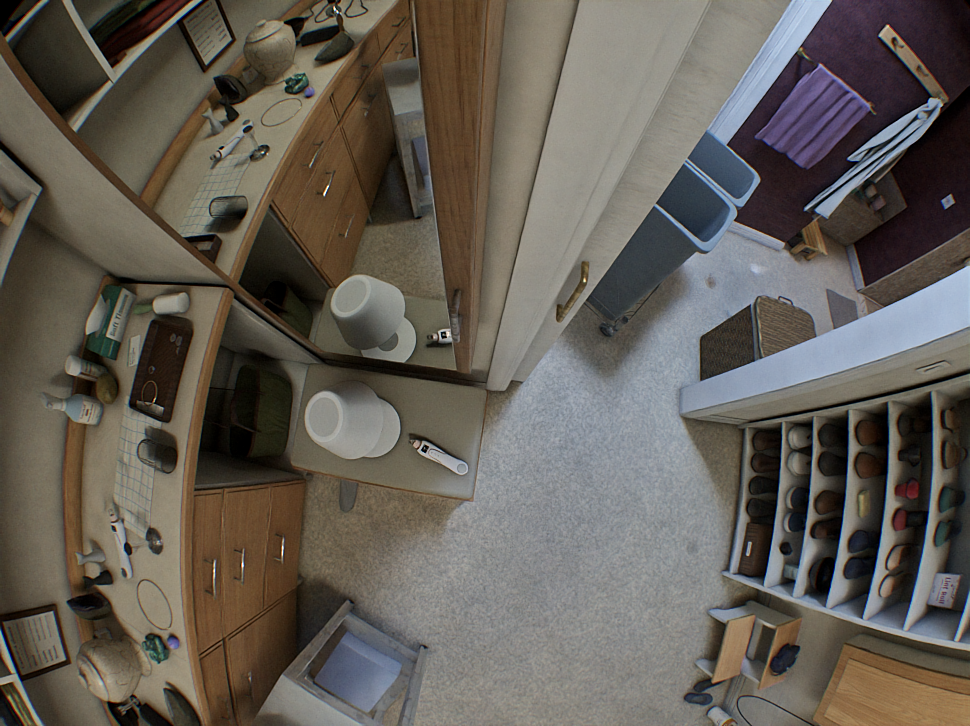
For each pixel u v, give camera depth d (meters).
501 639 1.442
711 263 1.894
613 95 0.240
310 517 1.499
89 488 0.616
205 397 0.729
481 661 1.412
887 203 1.522
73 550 0.523
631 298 1.371
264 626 1.006
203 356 0.724
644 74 0.212
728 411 1.486
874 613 0.618
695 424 1.696
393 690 1.223
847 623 0.861
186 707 0.485
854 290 2.008
